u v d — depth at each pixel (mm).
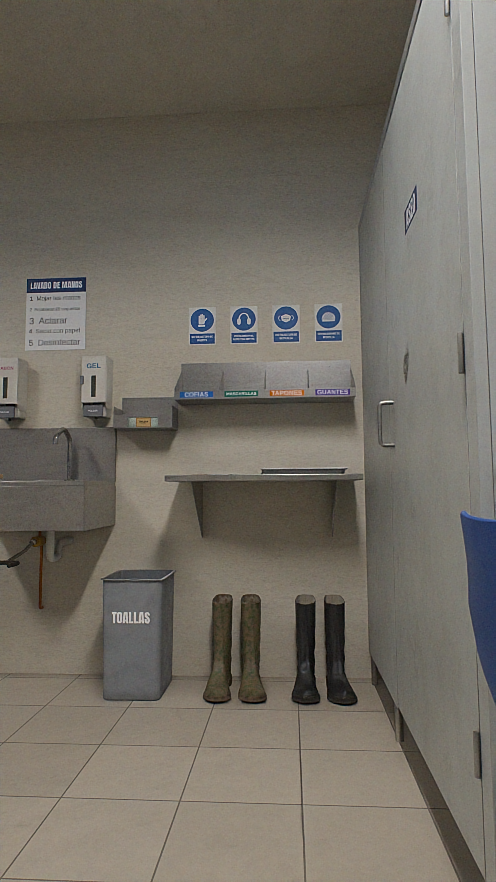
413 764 1752
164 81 2625
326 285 2725
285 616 2602
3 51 2440
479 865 1067
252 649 2417
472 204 1086
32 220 2855
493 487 1039
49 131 2892
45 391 2773
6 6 2214
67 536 2703
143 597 2326
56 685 2488
